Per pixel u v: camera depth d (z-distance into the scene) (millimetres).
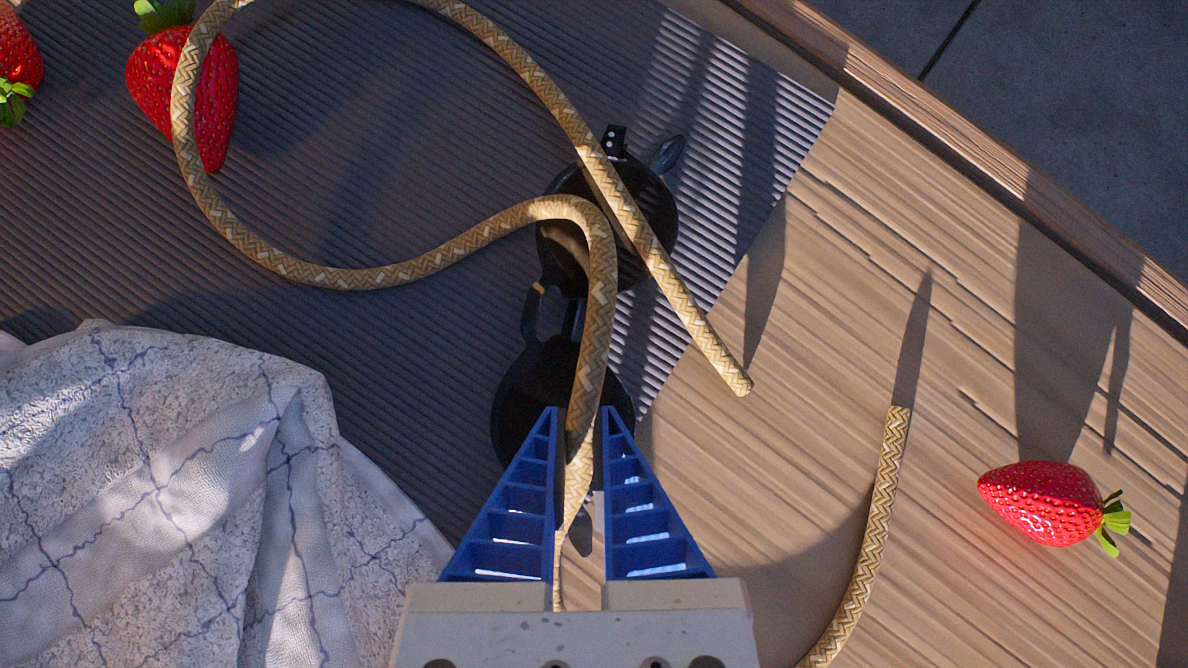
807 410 269
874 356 271
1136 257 276
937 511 264
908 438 267
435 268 267
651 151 278
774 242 277
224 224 256
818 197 279
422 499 262
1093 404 268
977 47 1237
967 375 270
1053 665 256
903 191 279
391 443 265
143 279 273
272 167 278
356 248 274
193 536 214
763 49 286
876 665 257
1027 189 279
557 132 279
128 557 217
